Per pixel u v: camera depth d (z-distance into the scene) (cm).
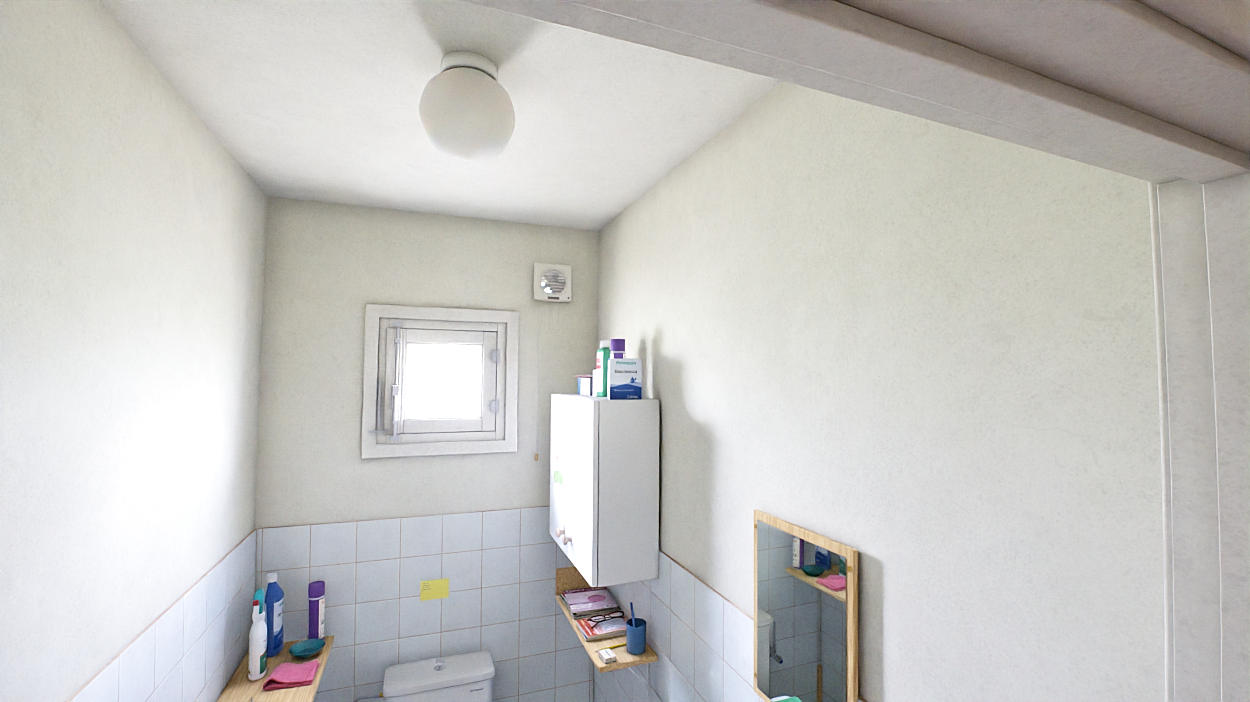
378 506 198.6
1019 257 67.0
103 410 94.3
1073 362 60.9
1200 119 30.3
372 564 196.2
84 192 87.0
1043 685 62.6
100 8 88.6
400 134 141.0
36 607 77.3
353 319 198.5
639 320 188.3
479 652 204.9
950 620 74.5
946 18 22.3
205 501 141.0
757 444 119.8
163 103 112.2
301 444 190.3
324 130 138.3
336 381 195.4
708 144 144.4
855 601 89.1
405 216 206.8
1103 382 58.1
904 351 83.4
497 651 211.1
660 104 125.1
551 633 219.4
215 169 141.8
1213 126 31.1
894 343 85.2
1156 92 27.6
